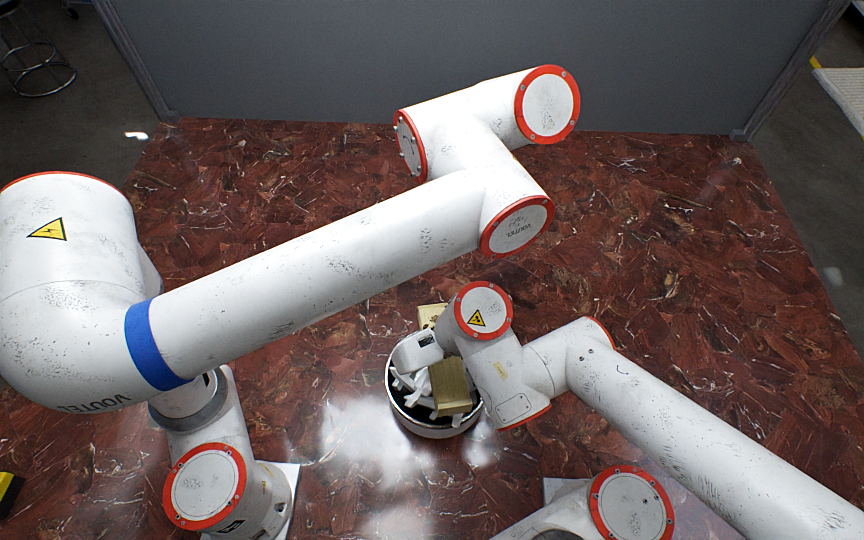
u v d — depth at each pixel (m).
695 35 1.206
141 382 0.367
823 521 0.355
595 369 0.567
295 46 1.288
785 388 0.993
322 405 0.973
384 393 0.988
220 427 0.734
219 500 0.664
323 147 1.424
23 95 2.826
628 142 1.436
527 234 0.447
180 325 0.367
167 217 1.266
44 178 0.441
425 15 1.200
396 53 1.290
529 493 0.878
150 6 1.218
